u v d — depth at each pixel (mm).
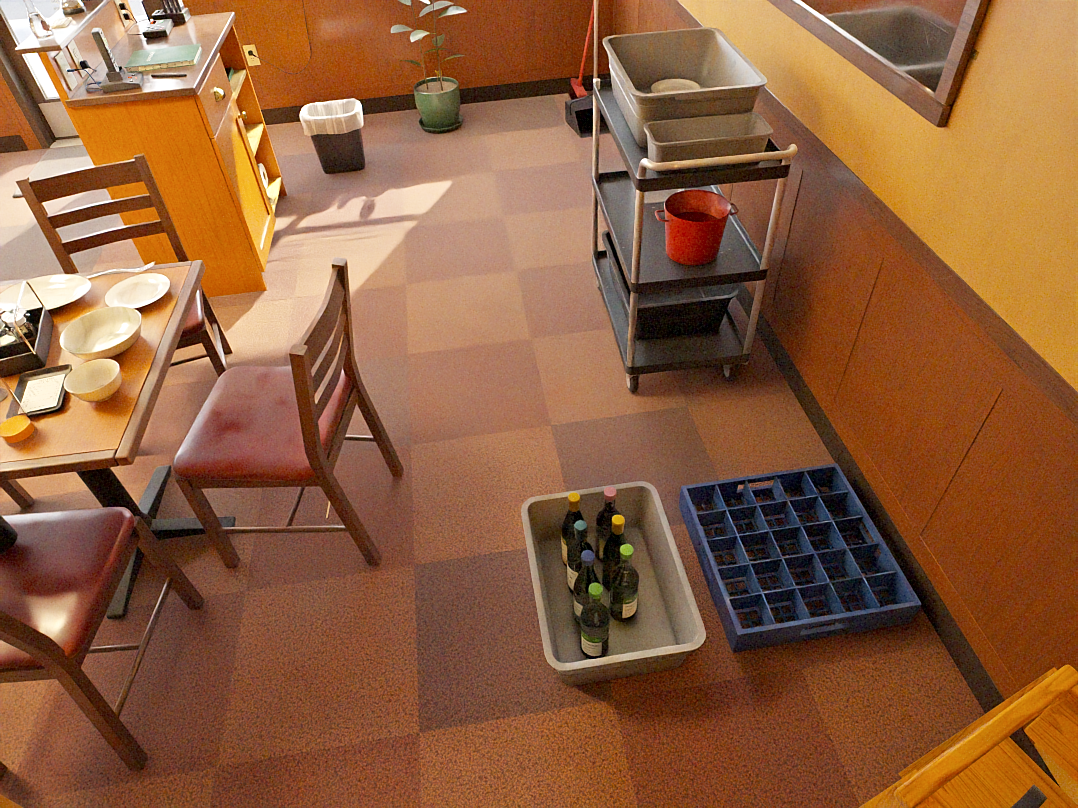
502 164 4011
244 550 2213
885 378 1998
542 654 1923
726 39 2320
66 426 1561
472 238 3462
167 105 2630
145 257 3031
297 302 3148
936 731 1734
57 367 1691
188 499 1934
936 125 1616
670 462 2386
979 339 1600
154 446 2554
